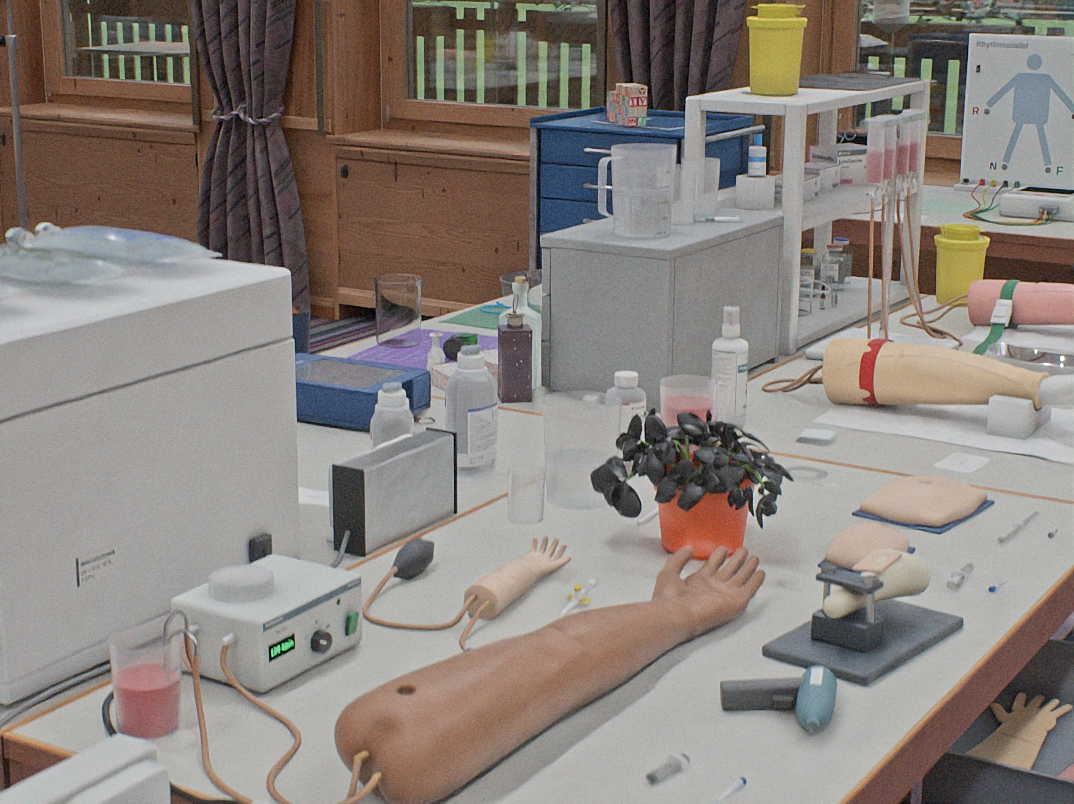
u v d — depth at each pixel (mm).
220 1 6913
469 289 6803
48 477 1814
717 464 2217
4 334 1754
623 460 2324
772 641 1979
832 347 2983
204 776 1689
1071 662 3633
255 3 6817
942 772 3169
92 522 1875
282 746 1751
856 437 2825
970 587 2186
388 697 1619
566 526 2397
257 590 1919
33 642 1827
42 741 1759
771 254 3219
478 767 1642
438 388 3106
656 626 1920
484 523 2407
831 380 2971
